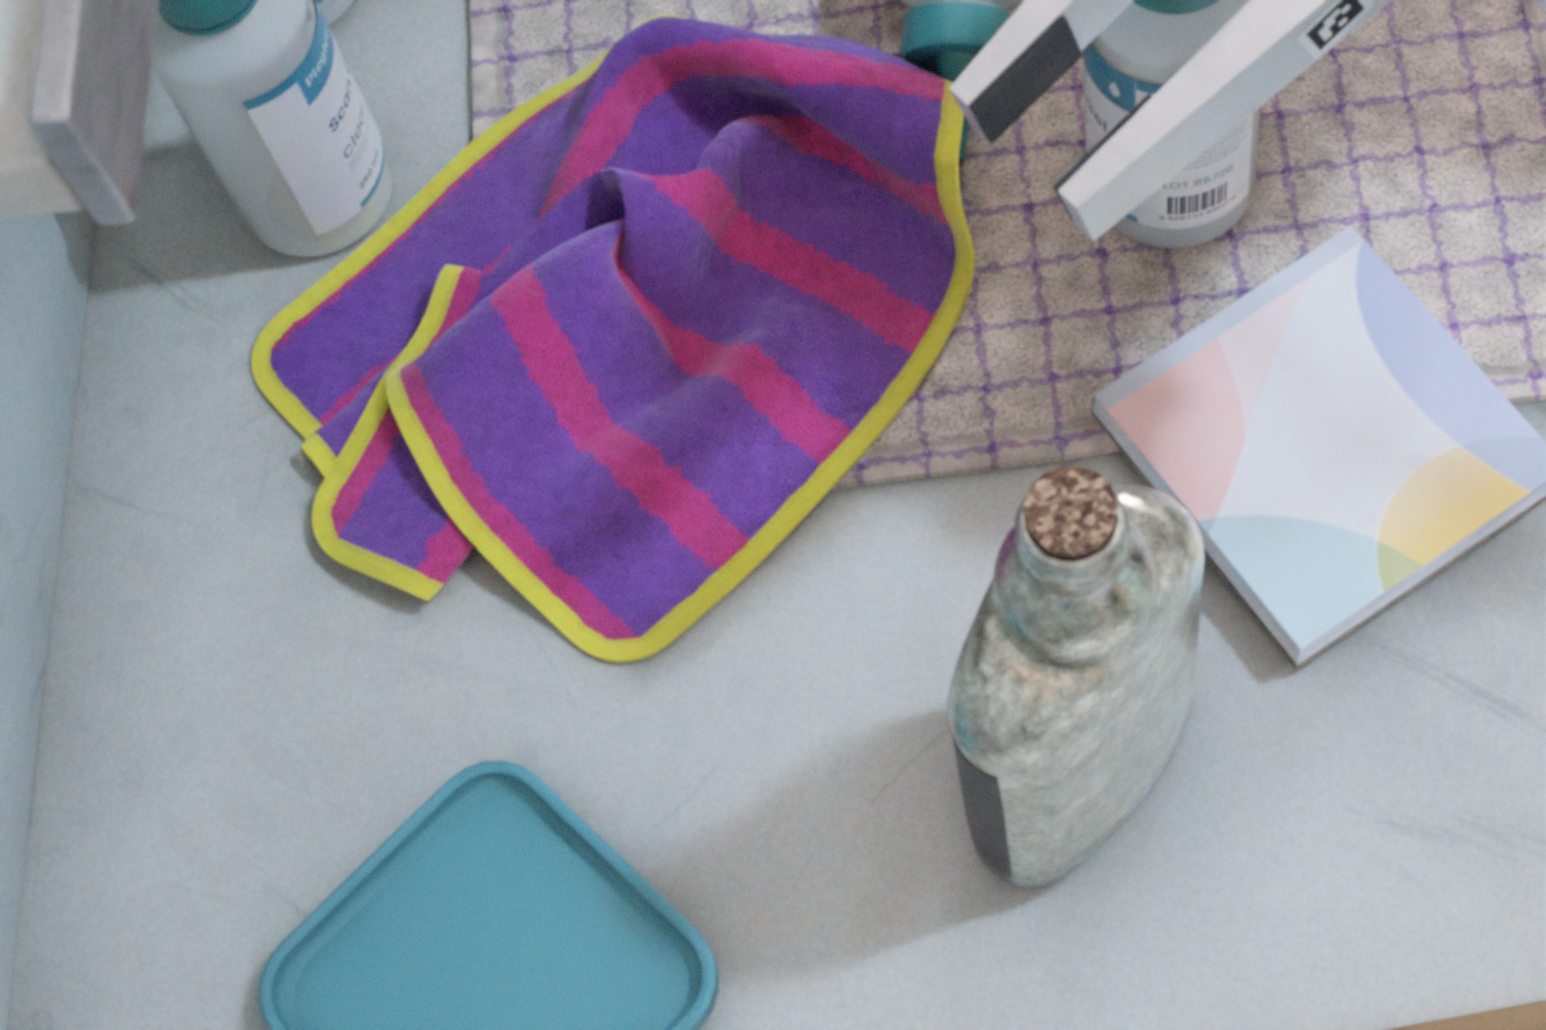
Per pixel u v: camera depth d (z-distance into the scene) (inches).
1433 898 30.63
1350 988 30.33
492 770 32.21
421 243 35.76
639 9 36.82
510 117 36.25
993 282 34.42
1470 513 31.61
